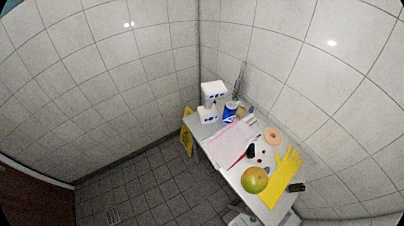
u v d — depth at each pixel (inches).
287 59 14.17
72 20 9.94
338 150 10.31
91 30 13.99
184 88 41.94
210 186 40.27
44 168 16.41
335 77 8.79
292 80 14.93
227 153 17.08
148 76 30.37
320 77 10.72
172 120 49.30
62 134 19.60
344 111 8.75
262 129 21.00
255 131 20.72
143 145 47.64
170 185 40.07
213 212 32.78
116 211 28.64
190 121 22.60
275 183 13.30
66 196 22.25
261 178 11.45
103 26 15.23
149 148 51.33
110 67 21.84
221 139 18.94
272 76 18.10
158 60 29.14
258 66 19.71
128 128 36.79
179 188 39.41
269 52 16.34
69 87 16.63
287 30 11.84
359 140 7.02
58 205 15.72
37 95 10.52
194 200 36.16
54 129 17.03
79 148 26.12
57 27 8.36
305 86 13.31
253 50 18.91
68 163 24.59
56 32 8.73
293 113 16.92
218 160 16.08
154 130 46.30
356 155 7.43
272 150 17.62
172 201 35.42
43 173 16.21
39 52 7.63
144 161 46.79
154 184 39.73
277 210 10.58
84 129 24.85
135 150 46.23
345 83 7.77
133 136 40.61
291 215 20.78
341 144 9.77
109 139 33.62
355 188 6.90
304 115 15.03
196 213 32.51
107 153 36.32
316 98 12.29
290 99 16.57
